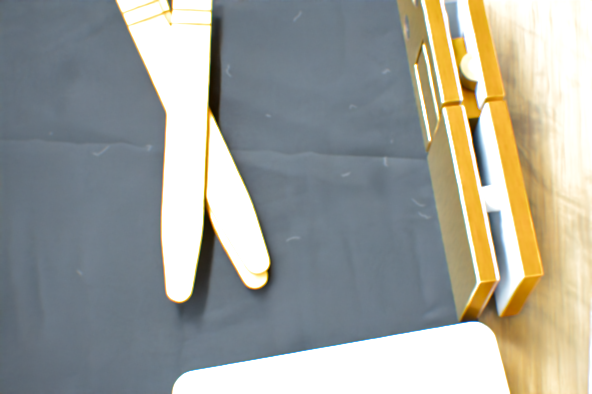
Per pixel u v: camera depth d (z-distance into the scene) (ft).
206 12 2.025
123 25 2.042
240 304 1.910
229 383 1.778
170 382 1.869
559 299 1.941
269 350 1.890
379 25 2.064
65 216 1.939
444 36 1.894
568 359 1.913
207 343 1.889
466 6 1.912
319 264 1.935
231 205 1.934
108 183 1.959
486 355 1.811
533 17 2.087
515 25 2.080
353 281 1.930
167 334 1.891
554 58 2.066
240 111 2.007
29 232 1.929
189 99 1.974
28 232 1.929
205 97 1.977
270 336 1.897
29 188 1.950
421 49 1.965
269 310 1.909
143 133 1.986
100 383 1.864
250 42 2.044
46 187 1.952
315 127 2.004
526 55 2.065
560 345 1.919
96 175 1.961
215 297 1.911
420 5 1.925
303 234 1.949
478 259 1.789
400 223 1.963
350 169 1.983
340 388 1.784
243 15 2.058
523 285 1.815
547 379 1.902
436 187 1.954
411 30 1.999
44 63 2.015
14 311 1.890
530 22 2.083
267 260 1.910
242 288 1.917
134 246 1.930
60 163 1.963
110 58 2.023
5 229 1.928
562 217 1.982
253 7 2.064
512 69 2.056
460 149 1.839
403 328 1.911
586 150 2.019
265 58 2.037
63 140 1.972
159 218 1.946
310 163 1.982
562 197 1.992
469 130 1.936
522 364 1.907
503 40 2.071
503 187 1.826
